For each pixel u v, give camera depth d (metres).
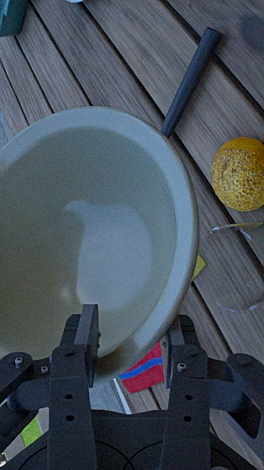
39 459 0.095
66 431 0.097
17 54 0.835
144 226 0.236
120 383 0.700
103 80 0.575
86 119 0.201
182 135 0.460
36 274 0.248
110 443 0.101
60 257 0.256
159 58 0.466
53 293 0.247
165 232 0.220
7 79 0.913
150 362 0.600
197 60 0.393
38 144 0.218
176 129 0.466
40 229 0.253
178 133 0.465
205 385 0.115
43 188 0.242
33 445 0.100
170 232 0.213
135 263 0.236
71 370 0.130
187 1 0.410
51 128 0.212
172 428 0.098
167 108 0.472
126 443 0.101
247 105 0.376
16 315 0.223
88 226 0.256
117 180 0.235
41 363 0.141
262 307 0.406
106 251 0.247
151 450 0.098
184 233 0.161
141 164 0.205
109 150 0.215
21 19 0.773
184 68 0.436
